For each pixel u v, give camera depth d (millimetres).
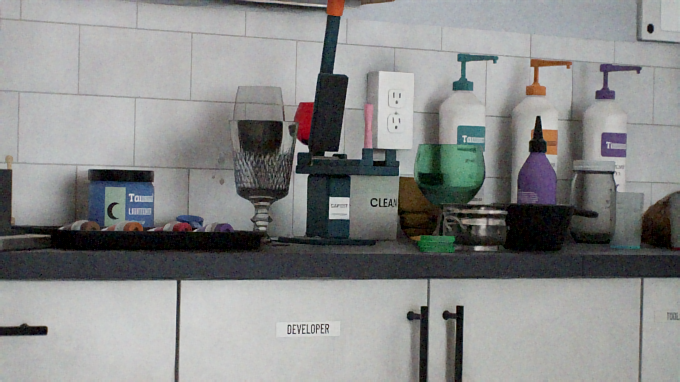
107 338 2450
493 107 3545
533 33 3603
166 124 3181
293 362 2600
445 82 3486
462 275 2730
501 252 2828
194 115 3209
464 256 2731
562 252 2903
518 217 2956
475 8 3529
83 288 2431
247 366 2562
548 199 3163
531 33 3600
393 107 3379
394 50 3424
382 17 3419
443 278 2736
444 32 3483
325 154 3350
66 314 2419
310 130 3003
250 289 2562
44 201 3066
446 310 2734
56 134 3075
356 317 2654
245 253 2539
